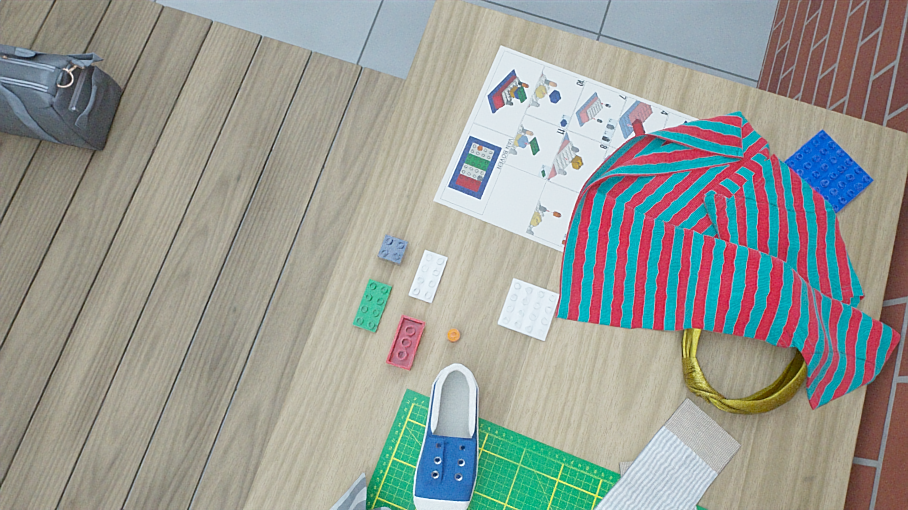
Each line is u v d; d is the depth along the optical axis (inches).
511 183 33.14
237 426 57.97
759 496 29.91
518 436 30.40
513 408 30.76
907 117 37.36
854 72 45.61
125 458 57.38
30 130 60.20
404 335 31.27
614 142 33.62
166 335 59.71
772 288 29.85
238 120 64.27
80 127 59.24
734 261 30.85
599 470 30.07
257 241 61.62
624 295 31.78
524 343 31.42
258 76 65.29
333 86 65.05
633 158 33.34
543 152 33.50
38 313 60.15
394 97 64.80
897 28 41.71
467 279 32.09
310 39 66.69
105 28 66.44
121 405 58.36
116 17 66.70
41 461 57.33
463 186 33.10
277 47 65.98
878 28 44.22
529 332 31.28
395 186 33.13
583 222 32.53
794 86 55.69
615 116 33.93
